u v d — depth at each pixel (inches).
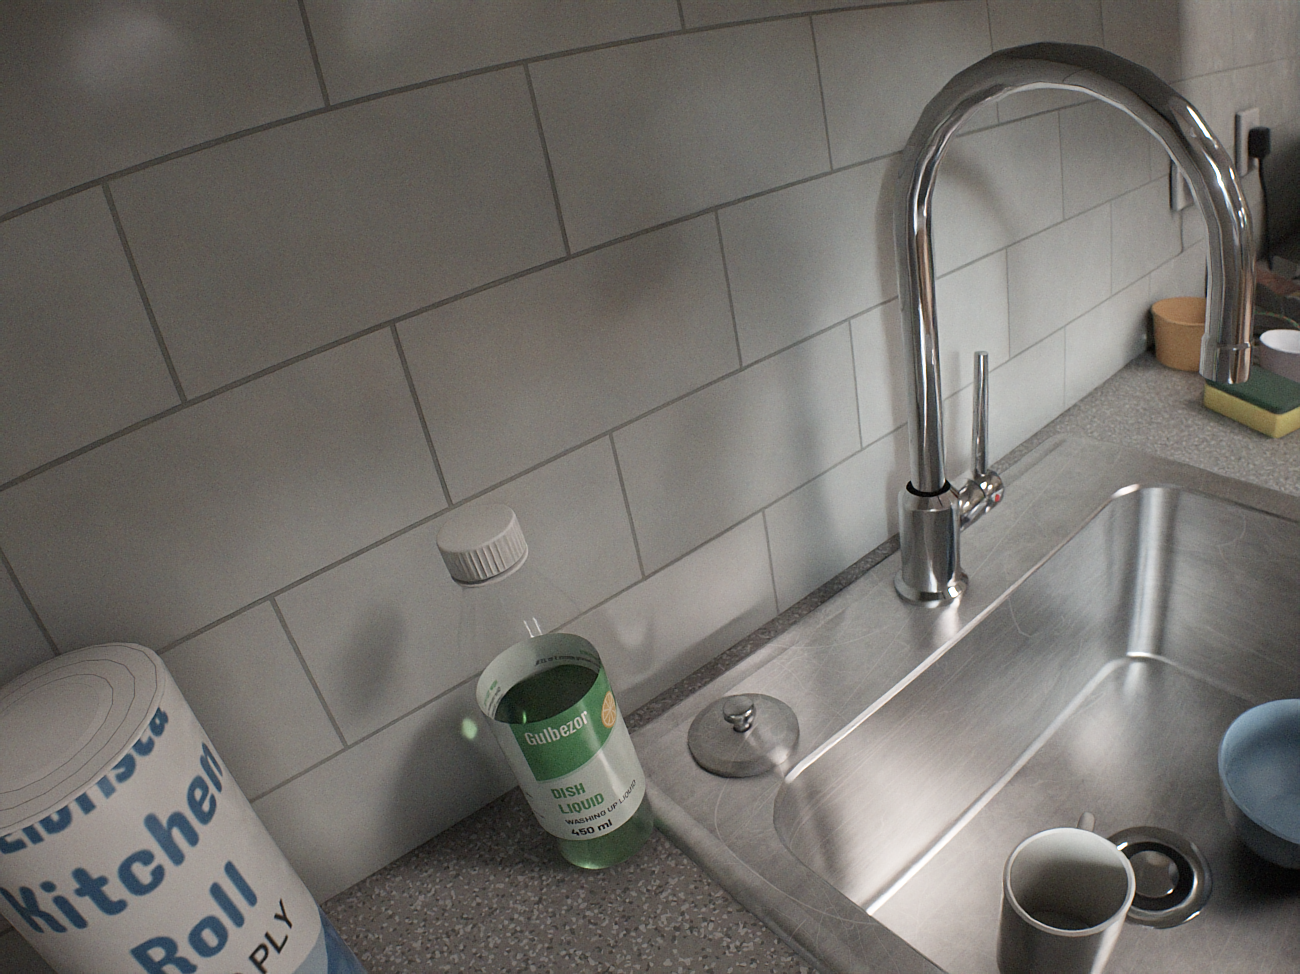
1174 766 23.47
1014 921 17.49
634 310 18.25
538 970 15.30
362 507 15.78
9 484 11.83
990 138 24.12
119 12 10.88
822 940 14.64
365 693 16.83
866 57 20.24
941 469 21.48
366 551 16.06
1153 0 28.62
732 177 18.81
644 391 19.00
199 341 13.19
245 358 13.74
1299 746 21.29
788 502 22.86
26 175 10.81
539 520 18.27
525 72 15.25
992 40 23.06
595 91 16.22
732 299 19.78
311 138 13.35
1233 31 34.31
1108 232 30.06
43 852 8.87
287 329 14.05
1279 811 20.56
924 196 18.11
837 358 22.49
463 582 14.12
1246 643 24.56
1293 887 18.55
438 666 17.72
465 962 15.68
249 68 12.38
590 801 15.99
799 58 18.99
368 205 14.28
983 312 26.09
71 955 9.58
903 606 23.01
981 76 15.34
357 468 15.51
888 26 20.41
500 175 15.58
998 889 21.54
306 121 13.21
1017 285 26.93
